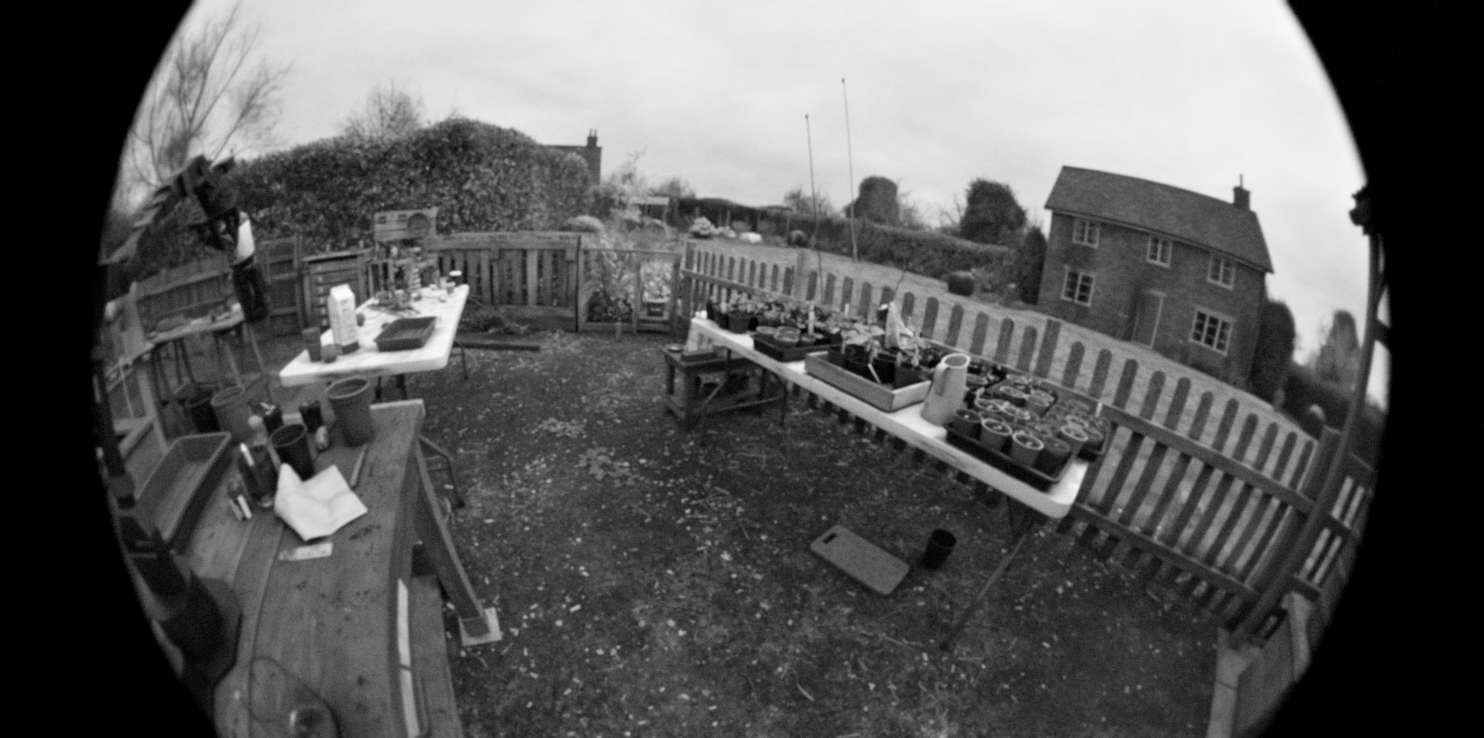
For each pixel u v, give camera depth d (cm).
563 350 360.2
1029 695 72.6
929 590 127.7
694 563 139.2
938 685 85.8
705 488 187.3
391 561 33.6
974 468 88.1
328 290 312.3
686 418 236.9
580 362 334.3
